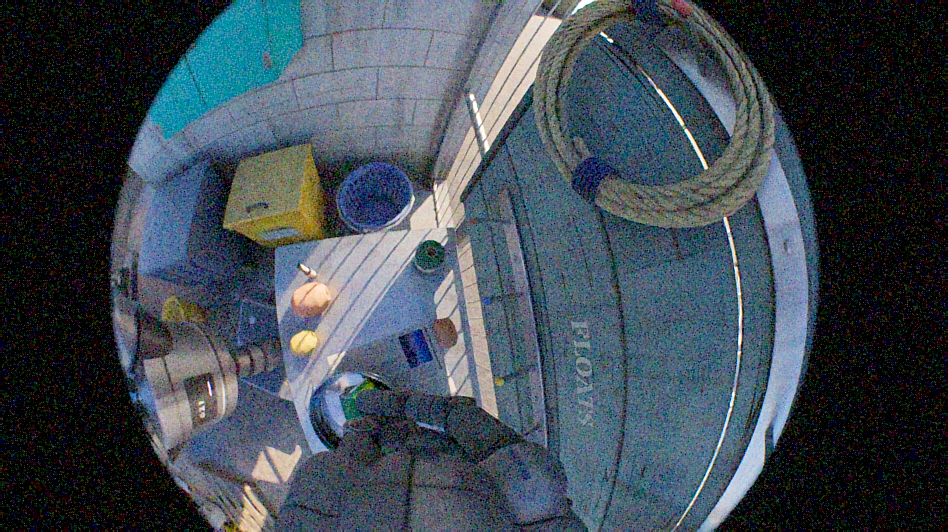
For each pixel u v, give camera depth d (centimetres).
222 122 45.6
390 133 111.4
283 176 81.1
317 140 96.6
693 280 13.3
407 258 69.0
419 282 68.8
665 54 7.4
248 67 20.9
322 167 121.5
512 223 42.6
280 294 54.5
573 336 30.7
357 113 88.8
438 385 64.5
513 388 50.1
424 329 66.6
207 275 74.7
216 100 21.7
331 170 128.1
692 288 13.5
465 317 71.1
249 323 90.9
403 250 69.1
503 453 8.2
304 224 101.1
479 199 57.4
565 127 19.5
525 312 41.7
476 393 67.5
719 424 7.4
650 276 18.3
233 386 38.6
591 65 17.3
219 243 73.5
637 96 13.9
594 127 21.3
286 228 97.9
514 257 42.9
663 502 8.9
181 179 41.4
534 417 40.1
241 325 88.3
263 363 72.3
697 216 8.6
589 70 18.0
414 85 80.9
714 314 11.0
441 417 16.1
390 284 66.1
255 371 65.0
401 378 61.7
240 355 57.2
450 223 171.3
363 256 65.0
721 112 5.5
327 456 7.0
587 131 22.5
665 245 16.2
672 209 10.4
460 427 13.4
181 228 42.6
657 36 6.5
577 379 29.7
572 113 23.8
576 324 30.0
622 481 17.3
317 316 57.5
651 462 14.1
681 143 11.5
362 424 15.5
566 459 30.3
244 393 96.8
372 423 16.5
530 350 40.9
